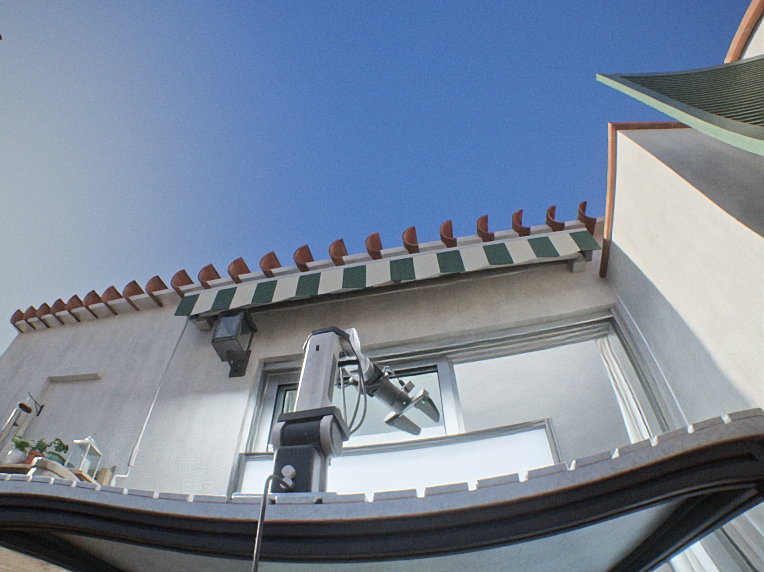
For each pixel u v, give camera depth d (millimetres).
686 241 1237
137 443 1728
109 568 746
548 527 377
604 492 387
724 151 1291
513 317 2047
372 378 1072
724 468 354
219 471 1672
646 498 361
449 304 2227
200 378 2163
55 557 630
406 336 2109
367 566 560
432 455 1568
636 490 380
